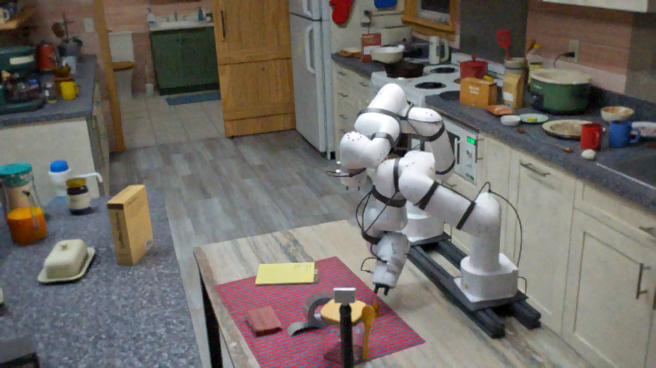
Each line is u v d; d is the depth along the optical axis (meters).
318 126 5.305
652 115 2.844
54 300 1.641
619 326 2.404
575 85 2.992
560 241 2.659
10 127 3.528
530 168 2.714
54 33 5.282
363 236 1.845
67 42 5.131
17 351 1.345
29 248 1.938
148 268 1.783
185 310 1.568
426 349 1.626
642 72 2.880
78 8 5.491
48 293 1.676
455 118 3.363
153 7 8.230
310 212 4.421
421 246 2.169
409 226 2.106
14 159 3.587
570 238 2.598
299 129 5.920
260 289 1.940
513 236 2.996
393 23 5.163
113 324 1.523
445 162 1.959
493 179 3.106
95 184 3.769
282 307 1.838
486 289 1.736
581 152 2.553
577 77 3.151
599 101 3.150
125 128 6.729
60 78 3.967
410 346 1.636
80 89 4.169
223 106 6.101
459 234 3.529
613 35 3.026
